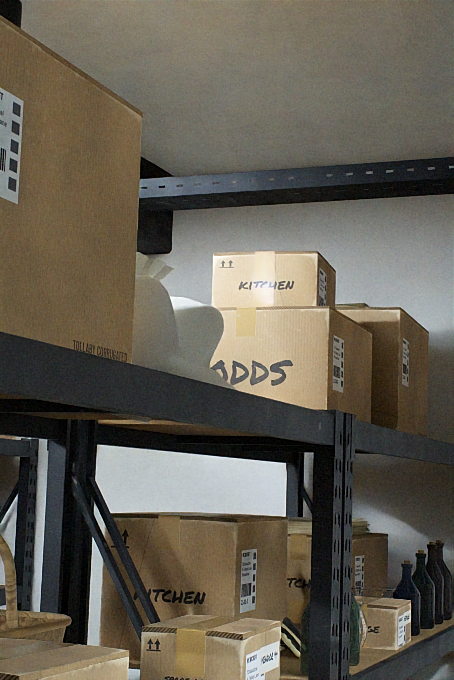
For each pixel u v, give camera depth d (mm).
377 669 2445
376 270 3876
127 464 4116
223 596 2390
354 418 2294
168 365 1972
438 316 3782
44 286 1460
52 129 1485
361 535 3363
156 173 4051
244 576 2441
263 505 3916
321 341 2676
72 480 2379
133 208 1685
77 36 2909
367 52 2949
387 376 3151
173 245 4158
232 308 2762
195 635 1832
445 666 3637
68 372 1248
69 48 2991
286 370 2697
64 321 1503
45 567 2357
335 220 3950
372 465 3799
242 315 2748
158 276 2049
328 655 2127
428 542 3703
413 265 3833
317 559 2156
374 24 2772
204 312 2052
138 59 3051
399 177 2818
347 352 2835
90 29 2862
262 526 2557
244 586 2440
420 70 3062
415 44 2887
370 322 3185
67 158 1518
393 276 3853
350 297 3897
